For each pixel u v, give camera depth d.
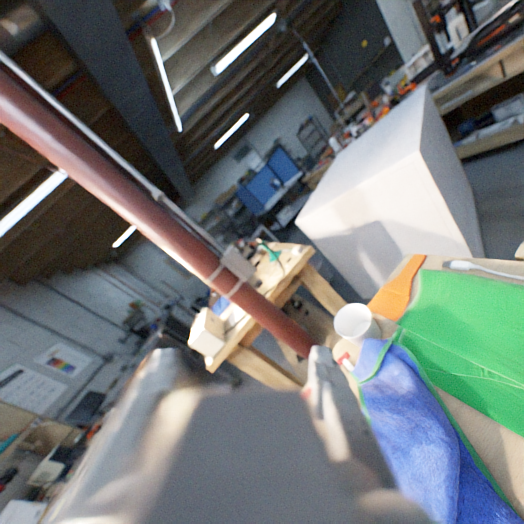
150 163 2.691
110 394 1.308
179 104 2.371
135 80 1.346
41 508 0.979
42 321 2.252
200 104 2.630
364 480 0.053
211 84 2.452
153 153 2.178
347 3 4.002
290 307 1.639
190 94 2.394
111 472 0.056
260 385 1.668
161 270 5.284
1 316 1.985
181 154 3.491
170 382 0.101
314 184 3.323
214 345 0.748
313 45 4.395
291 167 4.354
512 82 1.382
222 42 2.085
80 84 1.477
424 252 0.837
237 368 2.114
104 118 1.856
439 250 0.797
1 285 2.251
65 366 2.035
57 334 2.254
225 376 1.834
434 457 0.181
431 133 0.807
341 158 1.359
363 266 1.091
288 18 2.803
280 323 0.635
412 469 0.186
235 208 5.323
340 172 1.106
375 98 2.789
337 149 2.735
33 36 0.991
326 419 0.096
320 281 0.916
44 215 2.110
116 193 0.447
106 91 1.243
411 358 0.260
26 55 1.097
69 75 1.440
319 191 1.162
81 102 1.493
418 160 0.606
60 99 1.403
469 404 0.203
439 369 0.238
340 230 0.975
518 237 1.015
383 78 4.556
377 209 0.795
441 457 0.177
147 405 0.085
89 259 3.589
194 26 1.658
